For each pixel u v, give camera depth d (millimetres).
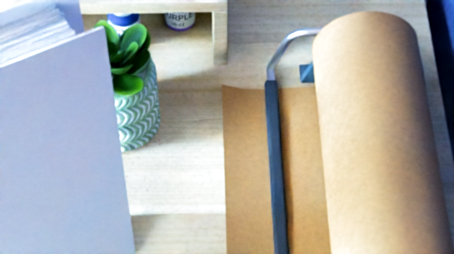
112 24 1136
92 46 767
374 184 925
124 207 947
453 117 1189
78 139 841
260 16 1195
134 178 1067
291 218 1037
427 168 946
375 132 956
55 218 906
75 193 894
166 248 1020
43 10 783
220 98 1127
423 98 1004
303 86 1136
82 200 906
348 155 956
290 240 1022
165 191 1058
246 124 1103
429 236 899
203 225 1035
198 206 1048
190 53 1163
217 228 1033
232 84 1138
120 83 1028
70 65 771
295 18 1193
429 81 1140
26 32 775
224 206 1048
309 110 1113
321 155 1078
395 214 905
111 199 927
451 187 1061
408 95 988
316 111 1111
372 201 917
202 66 1152
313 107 1114
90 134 843
